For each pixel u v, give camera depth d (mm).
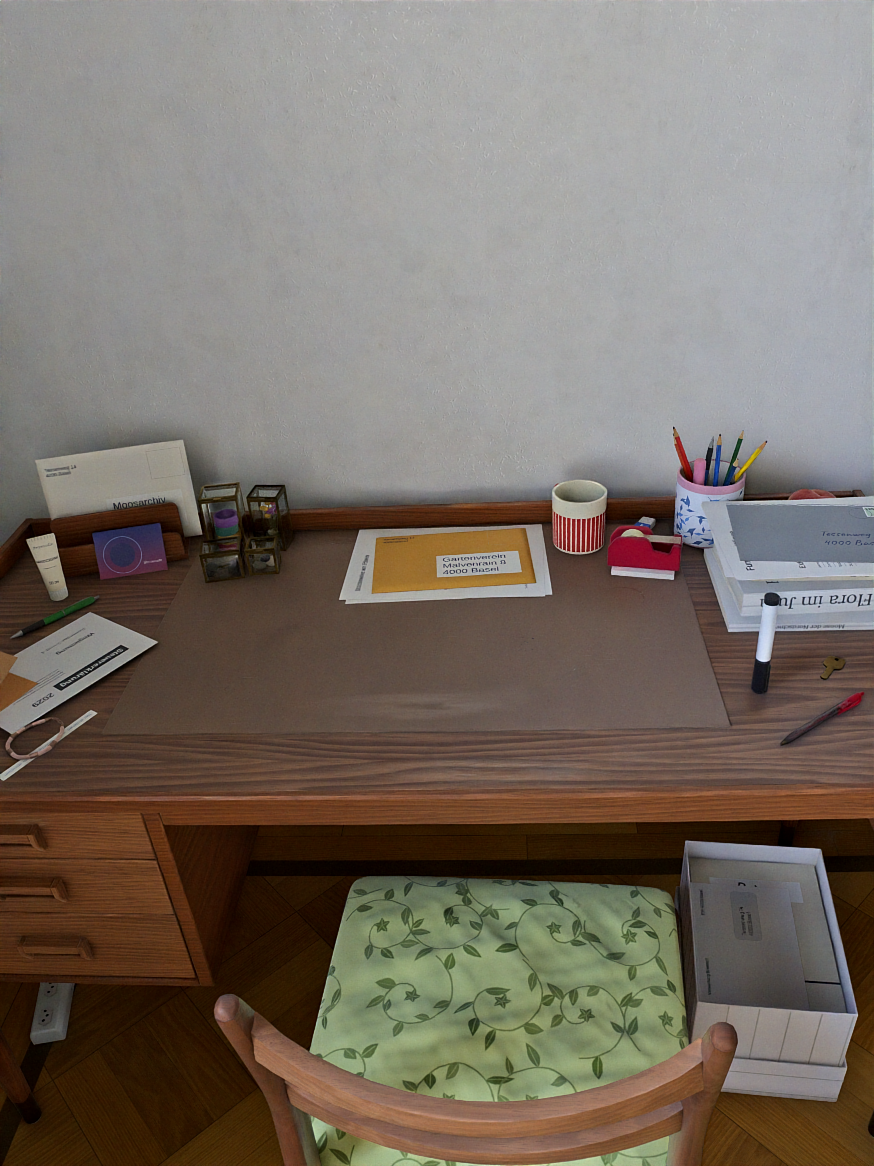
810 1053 1381
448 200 1353
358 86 1278
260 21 1241
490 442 1553
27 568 1505
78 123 1320
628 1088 699
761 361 1455
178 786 1052
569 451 1554
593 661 1195
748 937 1480
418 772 1047
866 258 1363
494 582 1361
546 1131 701
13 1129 1475
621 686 1149
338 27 1240
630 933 1156
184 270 1426
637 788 1004
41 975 1246
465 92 1275
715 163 1306
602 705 1121
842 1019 1327
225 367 1507
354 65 1264
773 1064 1399
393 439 1559
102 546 1453
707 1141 1395
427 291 1425
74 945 1183
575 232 1367
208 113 1305
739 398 1489
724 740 1058
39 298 1460
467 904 1213
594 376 1483
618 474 1572
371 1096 713
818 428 1509
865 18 1200
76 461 1452
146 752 1105
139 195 1370
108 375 1524
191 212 1380
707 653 1194
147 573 1466
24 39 1264
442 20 1230
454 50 1248
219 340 1483
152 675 1231
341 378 1507
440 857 1910
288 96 1289
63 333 1489
